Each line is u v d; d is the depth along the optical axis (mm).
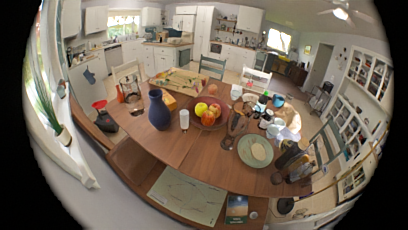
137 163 462
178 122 559
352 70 789
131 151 529
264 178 311
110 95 1648
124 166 416
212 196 420
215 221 270
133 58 2955
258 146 436
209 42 3548
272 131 529
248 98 845
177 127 528
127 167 415
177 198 381
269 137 496
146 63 2295
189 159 385
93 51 1533
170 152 398
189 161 377
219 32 3728
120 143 589
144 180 425
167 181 466
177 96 767
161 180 461
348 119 746
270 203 529
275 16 3023
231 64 3540
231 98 834
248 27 3009
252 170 352
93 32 1467
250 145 463
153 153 373
